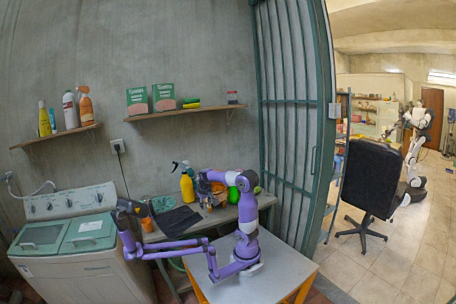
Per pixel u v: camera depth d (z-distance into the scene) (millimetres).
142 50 941
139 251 415
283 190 1246
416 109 1477
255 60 1233
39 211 675
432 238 925
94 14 712
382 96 3227
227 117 1304
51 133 714
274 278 612
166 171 1198
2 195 571
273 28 1031
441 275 492
